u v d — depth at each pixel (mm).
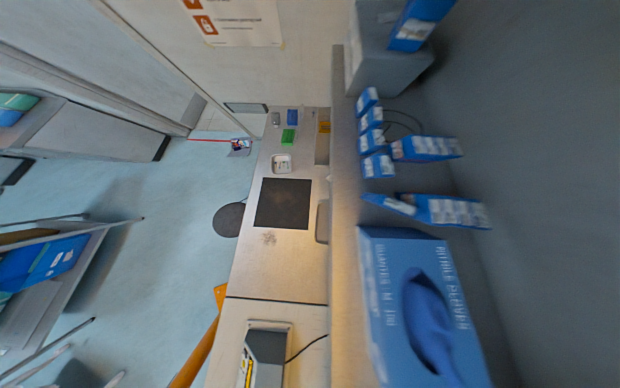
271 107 948
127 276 1313
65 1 895
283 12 458
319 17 466
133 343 1136
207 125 1980
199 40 566
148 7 463
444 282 187
